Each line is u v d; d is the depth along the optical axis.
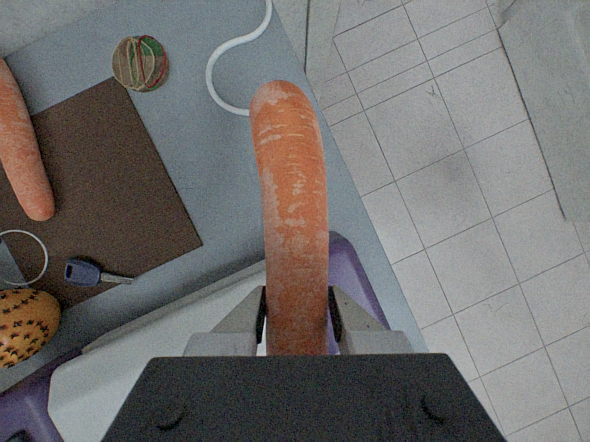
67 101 0.270
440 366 0.065
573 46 0.772
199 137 0.278
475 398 0.057
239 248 0.286
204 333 0.084
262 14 0.271
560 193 0.995
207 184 0.281
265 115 0.118
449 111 0.992
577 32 0.754
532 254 1.032
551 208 1.022
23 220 0.277
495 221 1.021
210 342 0.080
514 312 1.046
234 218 0.284
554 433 1.082
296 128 0.114
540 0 0.803
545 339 1.055
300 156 0.112
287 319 0.101
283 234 0.107
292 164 0.111
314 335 0.101
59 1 0.255
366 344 0.082
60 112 0.270
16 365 0.327
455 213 1.016
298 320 0.100
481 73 0.985
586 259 1.038
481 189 1.012
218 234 0.284
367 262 0.289
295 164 0.111
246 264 0.287
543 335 1.054
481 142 1.001
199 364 0.063
